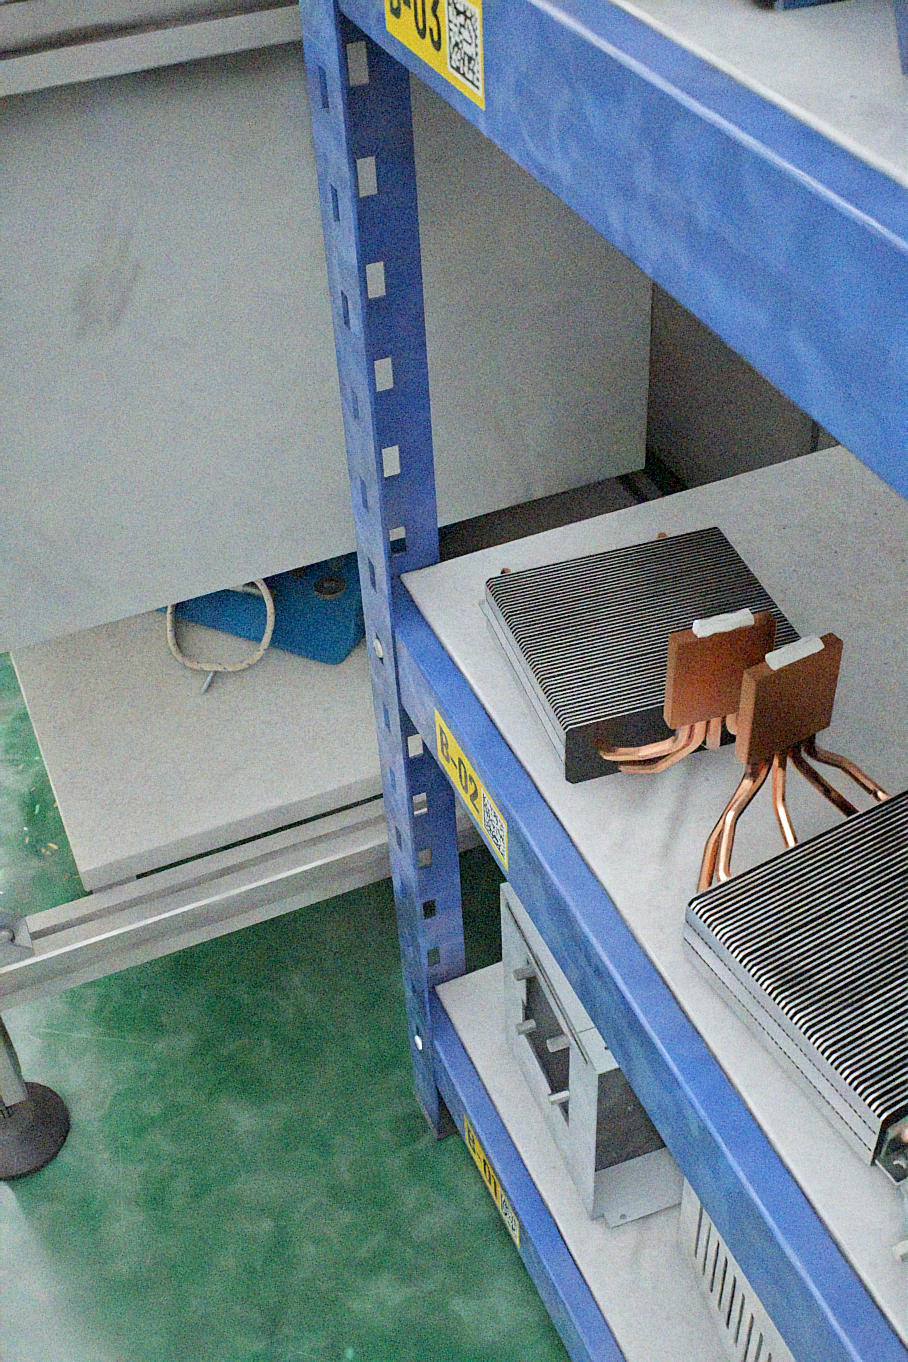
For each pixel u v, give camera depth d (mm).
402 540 1195
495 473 955
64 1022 1189
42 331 780
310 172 785
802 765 636
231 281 805
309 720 1112
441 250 843
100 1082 1146
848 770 641
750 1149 552
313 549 935
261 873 1033
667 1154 944
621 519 840
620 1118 906
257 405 857
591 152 415
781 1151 550
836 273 324
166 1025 1183
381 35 541
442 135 801
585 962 642
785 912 586
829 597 782
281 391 858
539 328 901
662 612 724
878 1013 549
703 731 641
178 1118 1120
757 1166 546
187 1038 1173
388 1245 1039
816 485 856
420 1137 1100
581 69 406
